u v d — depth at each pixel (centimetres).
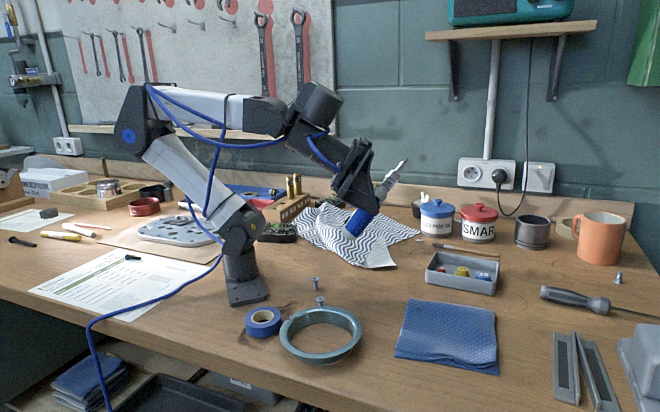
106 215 121.0
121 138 70.0
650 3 78.6
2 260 92.9
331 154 67.1
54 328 146.4
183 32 133.1
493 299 70.3
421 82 108.3
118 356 157.3
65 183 142.2
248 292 73.6
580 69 92.7
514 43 96.5
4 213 126.3
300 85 116.5
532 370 53.6
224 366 59.3
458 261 81.2
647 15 79.6
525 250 88.3
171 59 138.6
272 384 56.0
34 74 164.0
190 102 68.0
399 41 107.4
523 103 99.7
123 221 115.4
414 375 53.6
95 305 72.8
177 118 69.3
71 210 126.9
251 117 65.5
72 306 73.0
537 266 81.1
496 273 73.2
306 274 81.6
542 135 100.1
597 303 64.3
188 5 129.1
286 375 54.6
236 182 142.1
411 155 115.7
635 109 90.7
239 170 141.4
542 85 96.8
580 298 65.7
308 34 115.3
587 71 92.2
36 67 172.3
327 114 64.9
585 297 65.8
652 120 90.0
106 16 144.8
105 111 160.3
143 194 128.8
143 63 139.2
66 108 172.4
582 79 93.1
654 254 97.9
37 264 90.2
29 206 132.5
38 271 86.8
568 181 100.9
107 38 147.9
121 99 154.5
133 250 95.7
